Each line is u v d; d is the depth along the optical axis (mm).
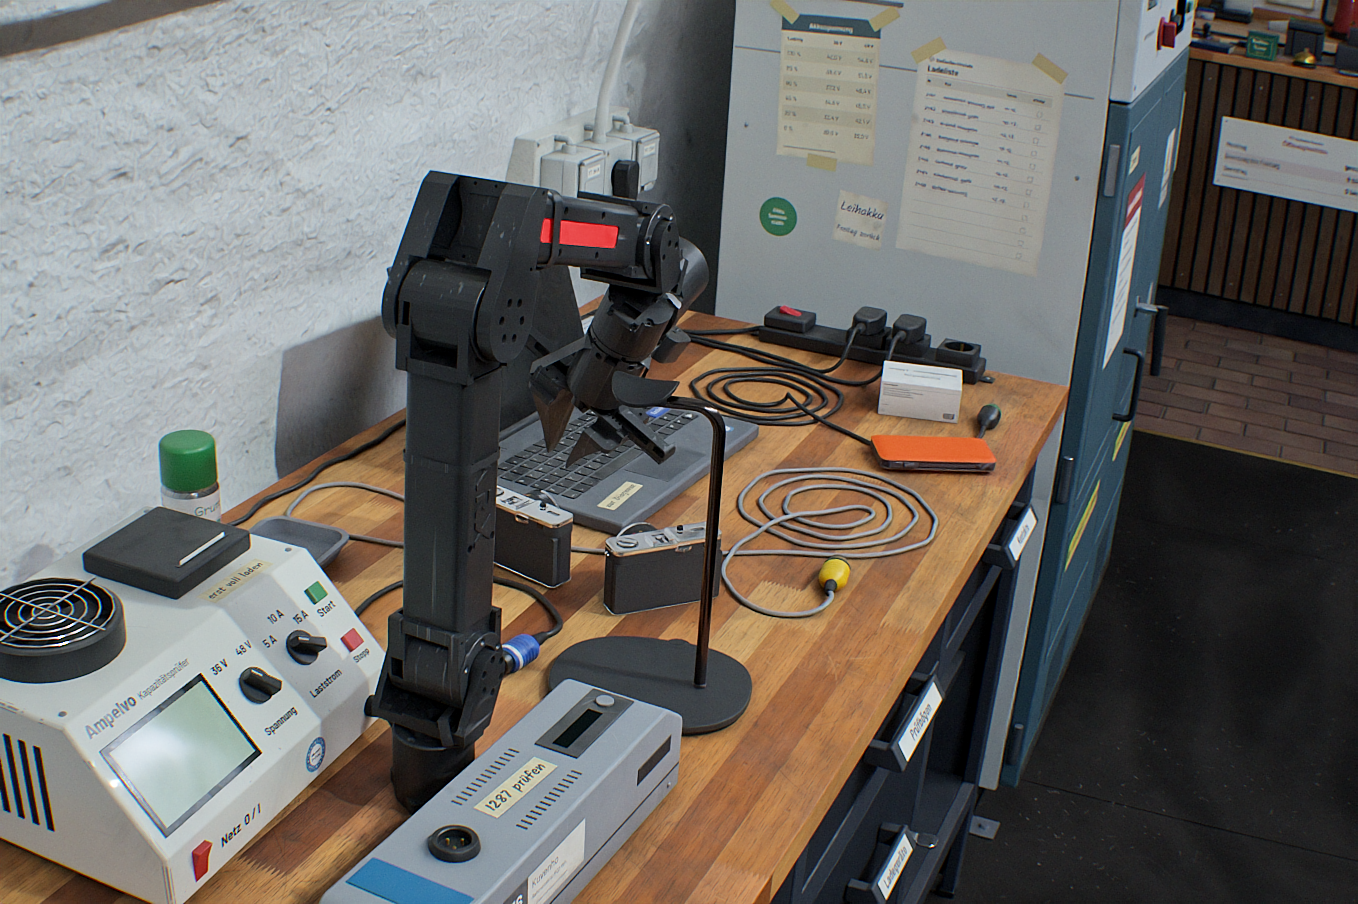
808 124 2200
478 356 1009
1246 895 2331
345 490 1624
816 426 1862
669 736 1120
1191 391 4563
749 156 2256
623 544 1394
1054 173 2072
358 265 1776
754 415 1869
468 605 1078
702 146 2689
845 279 2257
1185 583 3367
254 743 1062
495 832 960
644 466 1684
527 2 1861
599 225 1138
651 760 1097
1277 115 4881
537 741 1057
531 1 1868
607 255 1159
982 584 1859
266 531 1495
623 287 1272
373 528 1546
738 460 1754
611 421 1331
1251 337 5122
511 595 1434
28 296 1269
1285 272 5045
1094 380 2178
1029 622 2325
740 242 2308
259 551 1194
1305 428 4328
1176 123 2746
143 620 1082
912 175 2160
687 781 1174
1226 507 3770
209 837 1000
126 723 988
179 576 1111
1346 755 2717
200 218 1447
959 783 2243
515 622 1388
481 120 1890
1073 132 2041
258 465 1711
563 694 1117
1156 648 3088
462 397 1019
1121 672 2994
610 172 2094
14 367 1289
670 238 1228
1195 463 4030
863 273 2242
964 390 2007
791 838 1111
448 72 1772
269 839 1071
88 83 1225
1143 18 1977
